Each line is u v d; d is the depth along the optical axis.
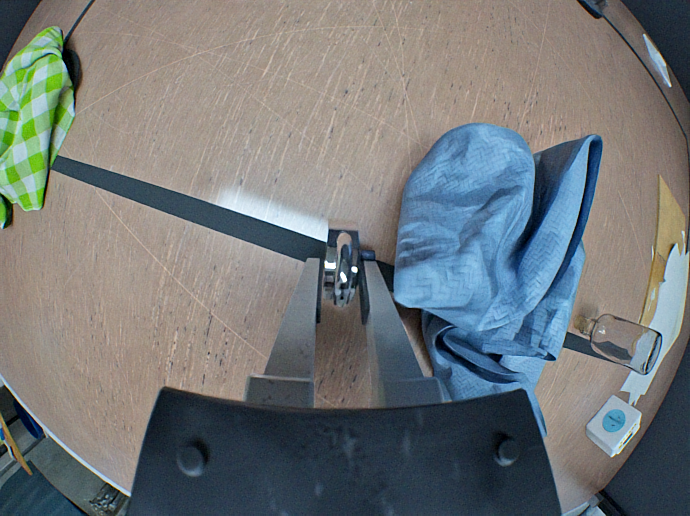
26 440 0.407
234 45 0.146
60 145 0.140
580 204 0.092
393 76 0.157
